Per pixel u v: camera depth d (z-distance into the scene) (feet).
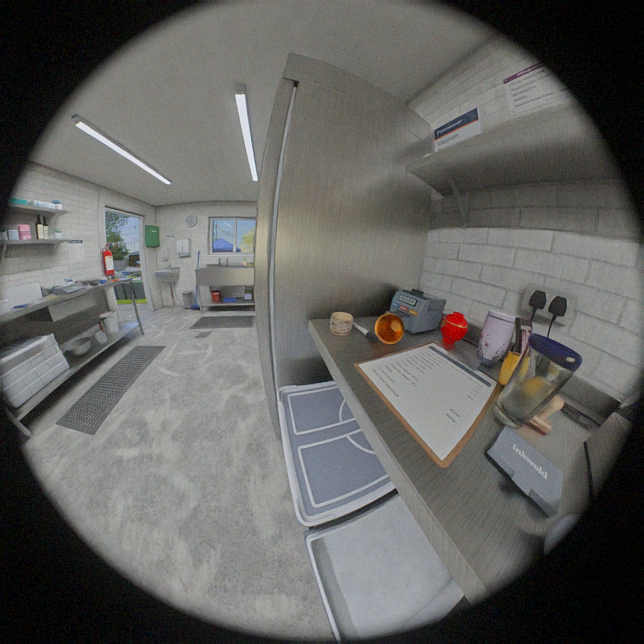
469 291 1.454
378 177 1.346
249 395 3.520
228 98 1.319
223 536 0.668
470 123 0.623
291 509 1.290
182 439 1.881
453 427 0.454
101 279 2.773
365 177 1.311
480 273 1.291
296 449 0.974
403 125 1.109
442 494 0.223
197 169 3.800
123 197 3.264
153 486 0.846
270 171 1.046
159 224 6.469
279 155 1.013
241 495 1.340
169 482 1.051
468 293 1.469
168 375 3.301
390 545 0.532
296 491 0.646
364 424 0.597
